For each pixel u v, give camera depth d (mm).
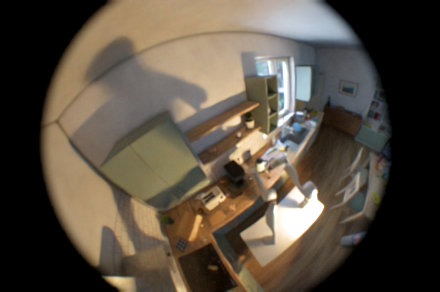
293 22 470
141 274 242
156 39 454
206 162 1032
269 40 947
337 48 1071
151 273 261
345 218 735
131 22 194
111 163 449
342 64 1221
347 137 1843
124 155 483
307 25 460
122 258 307
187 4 234
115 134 649
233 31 728
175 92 789
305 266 575
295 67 1425
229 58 863
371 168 575
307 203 712
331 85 1896
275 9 318
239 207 1147
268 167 971
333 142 2025
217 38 712
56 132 245
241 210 1108
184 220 1050
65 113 303
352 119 1509
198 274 577
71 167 338
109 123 589
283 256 880
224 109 1102
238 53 875
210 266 645
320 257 553
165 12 239
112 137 641
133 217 748
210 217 1131
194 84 836
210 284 472
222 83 957
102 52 238
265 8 322
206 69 821
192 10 292
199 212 1139
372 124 1002
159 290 175
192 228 950
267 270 788
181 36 567
